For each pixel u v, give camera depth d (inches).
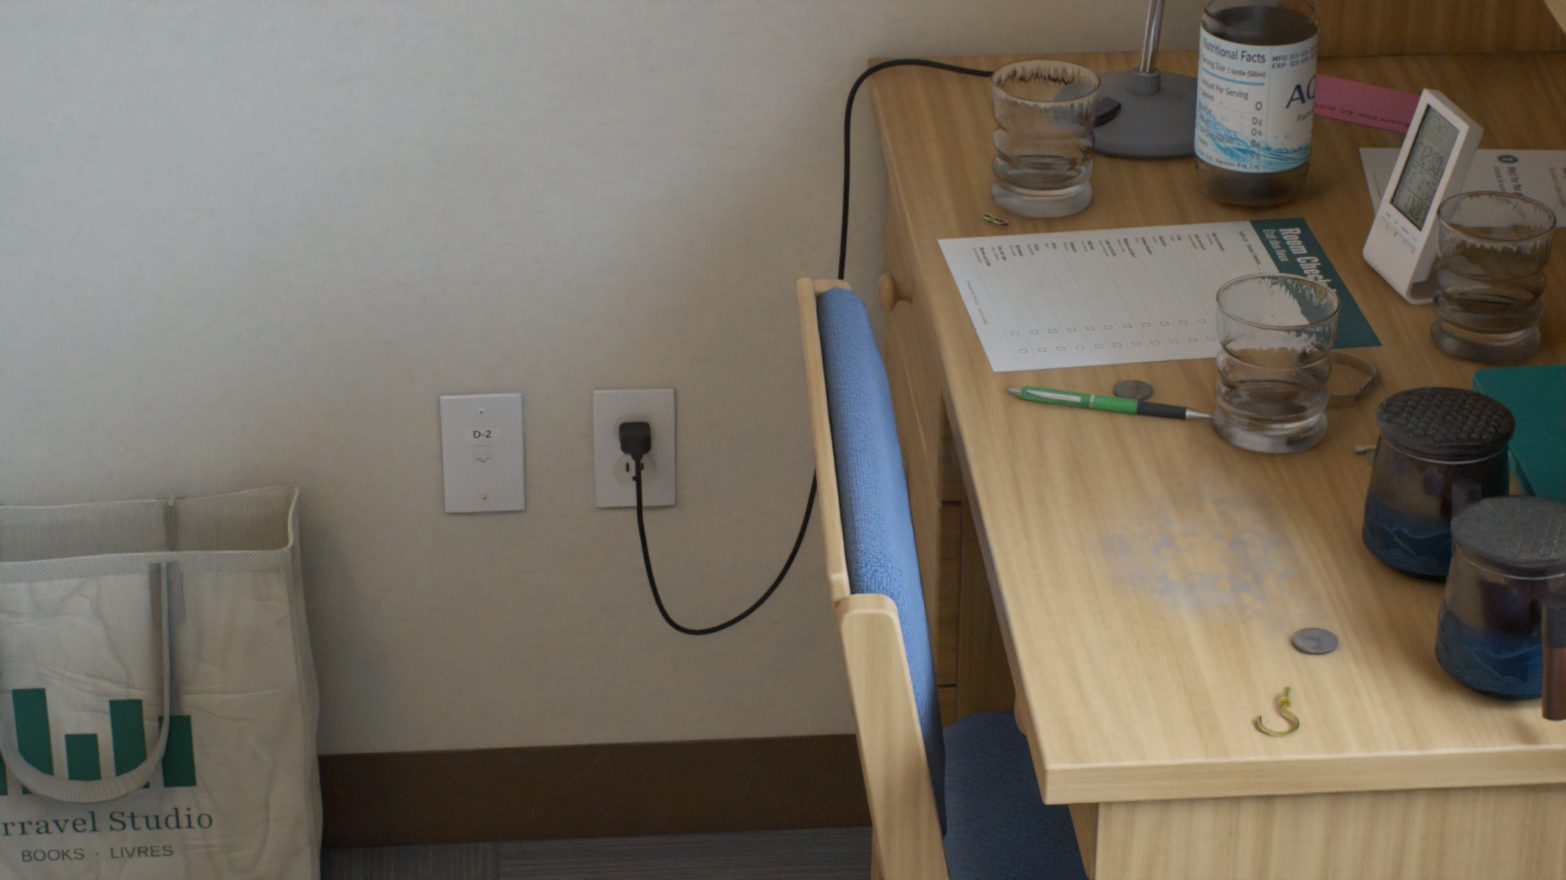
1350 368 110.14
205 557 129.98
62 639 130.86
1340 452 105.88
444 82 129.02
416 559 137.32
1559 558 93.04
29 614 130.33
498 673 139.75
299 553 134.19
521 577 137.99
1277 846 94.60
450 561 137.46
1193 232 117.73
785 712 141.45
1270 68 116.62
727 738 141.77
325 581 137.45
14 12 126.72
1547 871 95.57
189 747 133.06
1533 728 93.96
